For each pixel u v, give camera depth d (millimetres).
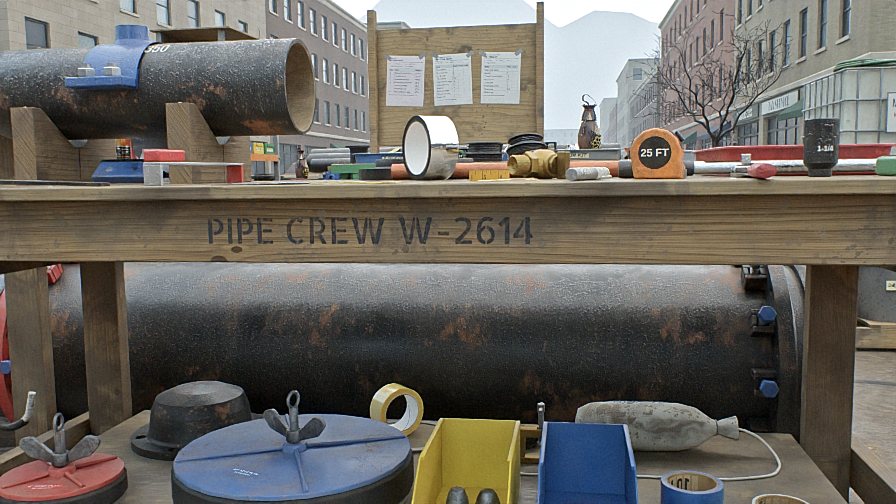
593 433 1339
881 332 3471
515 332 1816
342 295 1927
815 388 1559
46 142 1452
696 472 1315
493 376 1817
